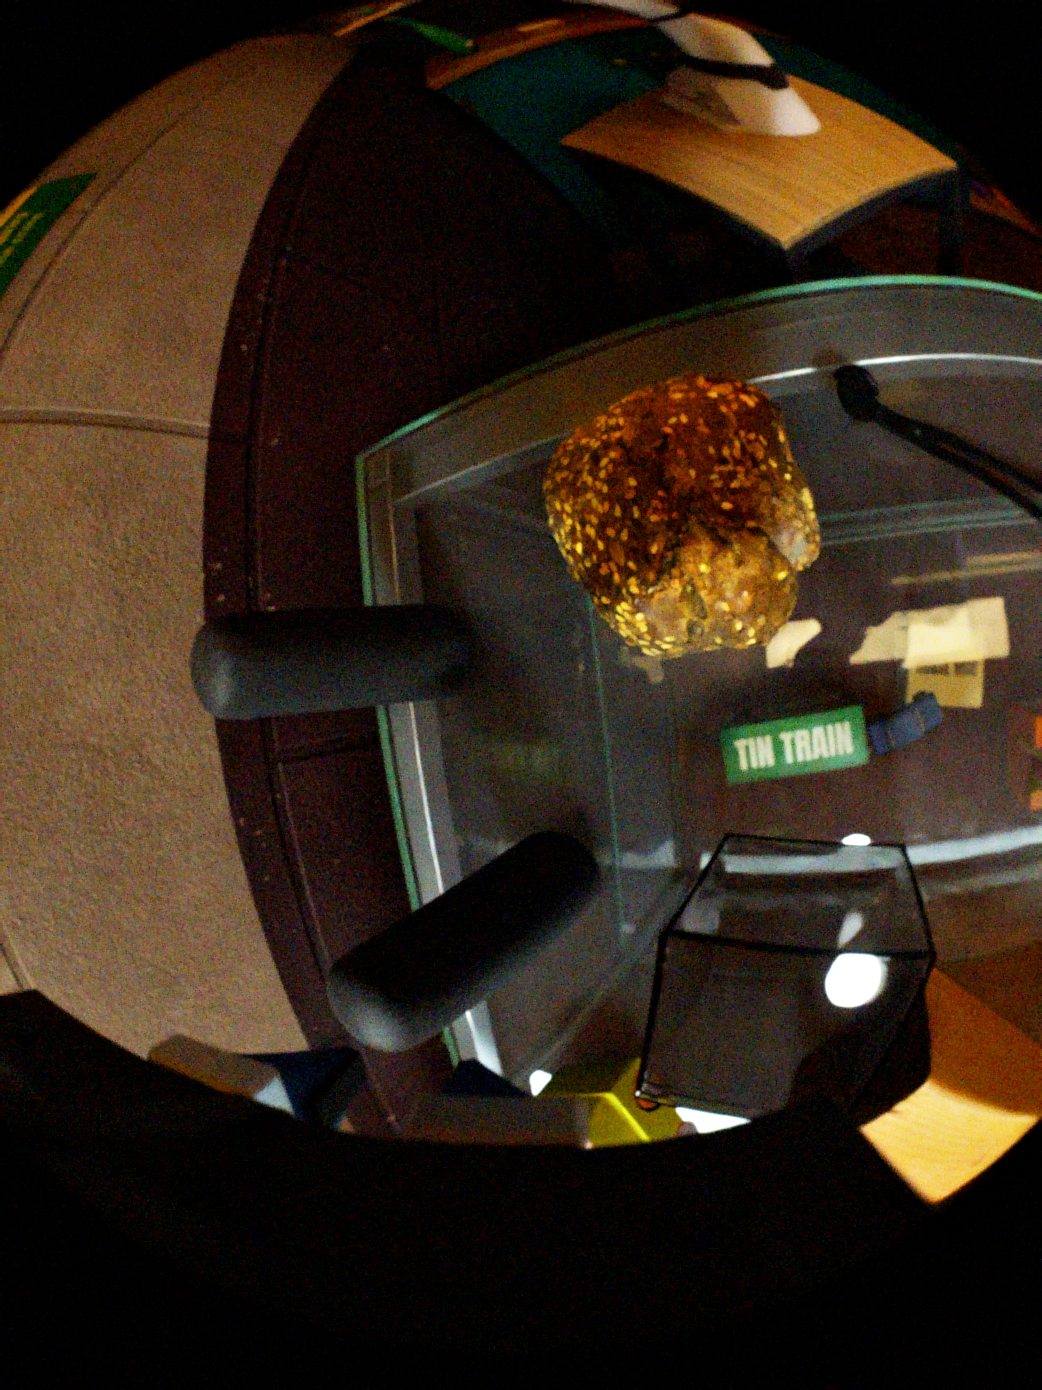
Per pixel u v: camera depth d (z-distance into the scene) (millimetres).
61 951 135
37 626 157
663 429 163
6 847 125
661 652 193
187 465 232
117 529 197
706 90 189
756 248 861
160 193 150
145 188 134
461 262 481
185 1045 52
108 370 175
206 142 154
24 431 135
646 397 171
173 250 187
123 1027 148
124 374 185
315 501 313
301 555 302
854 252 703
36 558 155
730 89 163
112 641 195
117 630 198
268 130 206
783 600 166
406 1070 305
